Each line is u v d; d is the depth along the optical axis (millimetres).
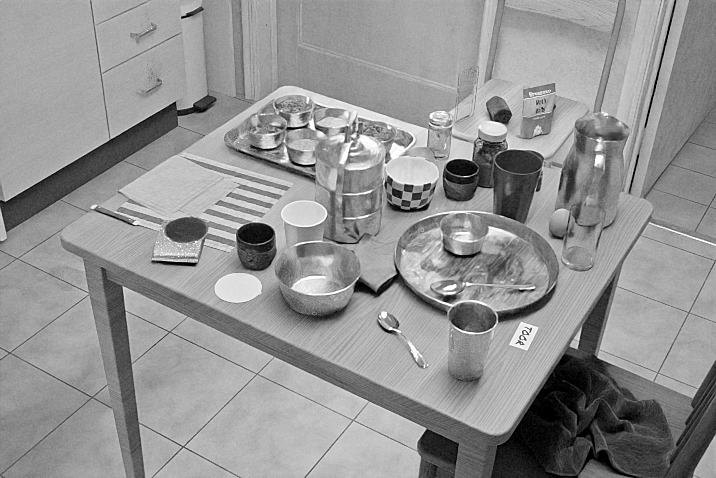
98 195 3171
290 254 1619
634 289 2860
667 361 2609
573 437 1713
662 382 2542
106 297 1803
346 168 1642
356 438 2347
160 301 1727
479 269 1688
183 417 2384
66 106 2943
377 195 1707
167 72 3308
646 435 1772
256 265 1655
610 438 1762
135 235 1738
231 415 2395
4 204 2938
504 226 1781
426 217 1768
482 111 2782
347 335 1538
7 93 2723
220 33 3625
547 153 2600
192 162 1929
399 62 3442
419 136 2064
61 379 2477
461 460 1486
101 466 2250
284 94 2200
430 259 1707
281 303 1597
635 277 2908
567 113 2790
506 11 2990
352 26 3474
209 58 3722
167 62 3290
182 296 1611
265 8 3566
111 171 3293
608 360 2605
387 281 1637
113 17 2992
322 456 2297
